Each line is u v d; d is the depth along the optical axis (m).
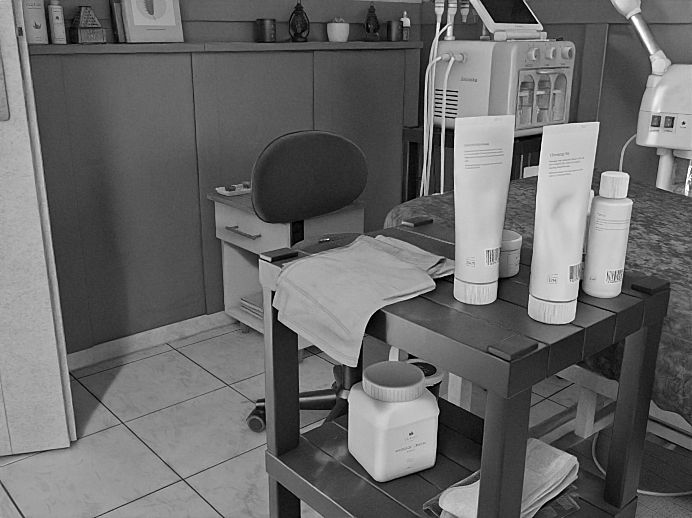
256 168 1.615
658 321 0.810
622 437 0.844
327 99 2.624
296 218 1.740
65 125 2.026
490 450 0.661
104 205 2.165
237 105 2.387
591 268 0.770
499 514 0.674
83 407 1.987
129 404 2.004
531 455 0.892
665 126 1.803
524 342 0.645
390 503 0.877
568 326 0.698
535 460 0.884
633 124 2.391
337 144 1.772
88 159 2.099
